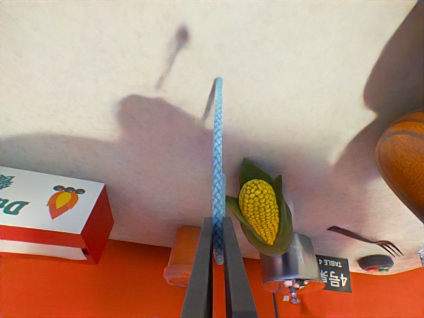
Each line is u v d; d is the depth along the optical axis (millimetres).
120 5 122
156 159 220
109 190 266
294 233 340
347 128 182
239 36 132
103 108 175
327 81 152
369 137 189
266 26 127
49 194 229
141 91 162
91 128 191
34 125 191
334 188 248
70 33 134
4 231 211
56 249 247
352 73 147
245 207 201
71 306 334
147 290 377
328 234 342
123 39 135
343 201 268
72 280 356
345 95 159
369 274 534
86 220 221
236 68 147
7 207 210
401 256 405
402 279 553
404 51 135
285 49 137
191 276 51
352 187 245
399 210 280
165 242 388
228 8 121
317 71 146
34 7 124
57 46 140
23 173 237
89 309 338
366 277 526
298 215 298
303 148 201
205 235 81
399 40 131
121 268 388
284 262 312
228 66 146
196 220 319
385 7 119
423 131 137
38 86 162
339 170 223
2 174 231
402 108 166
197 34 132
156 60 144
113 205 294
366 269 411
